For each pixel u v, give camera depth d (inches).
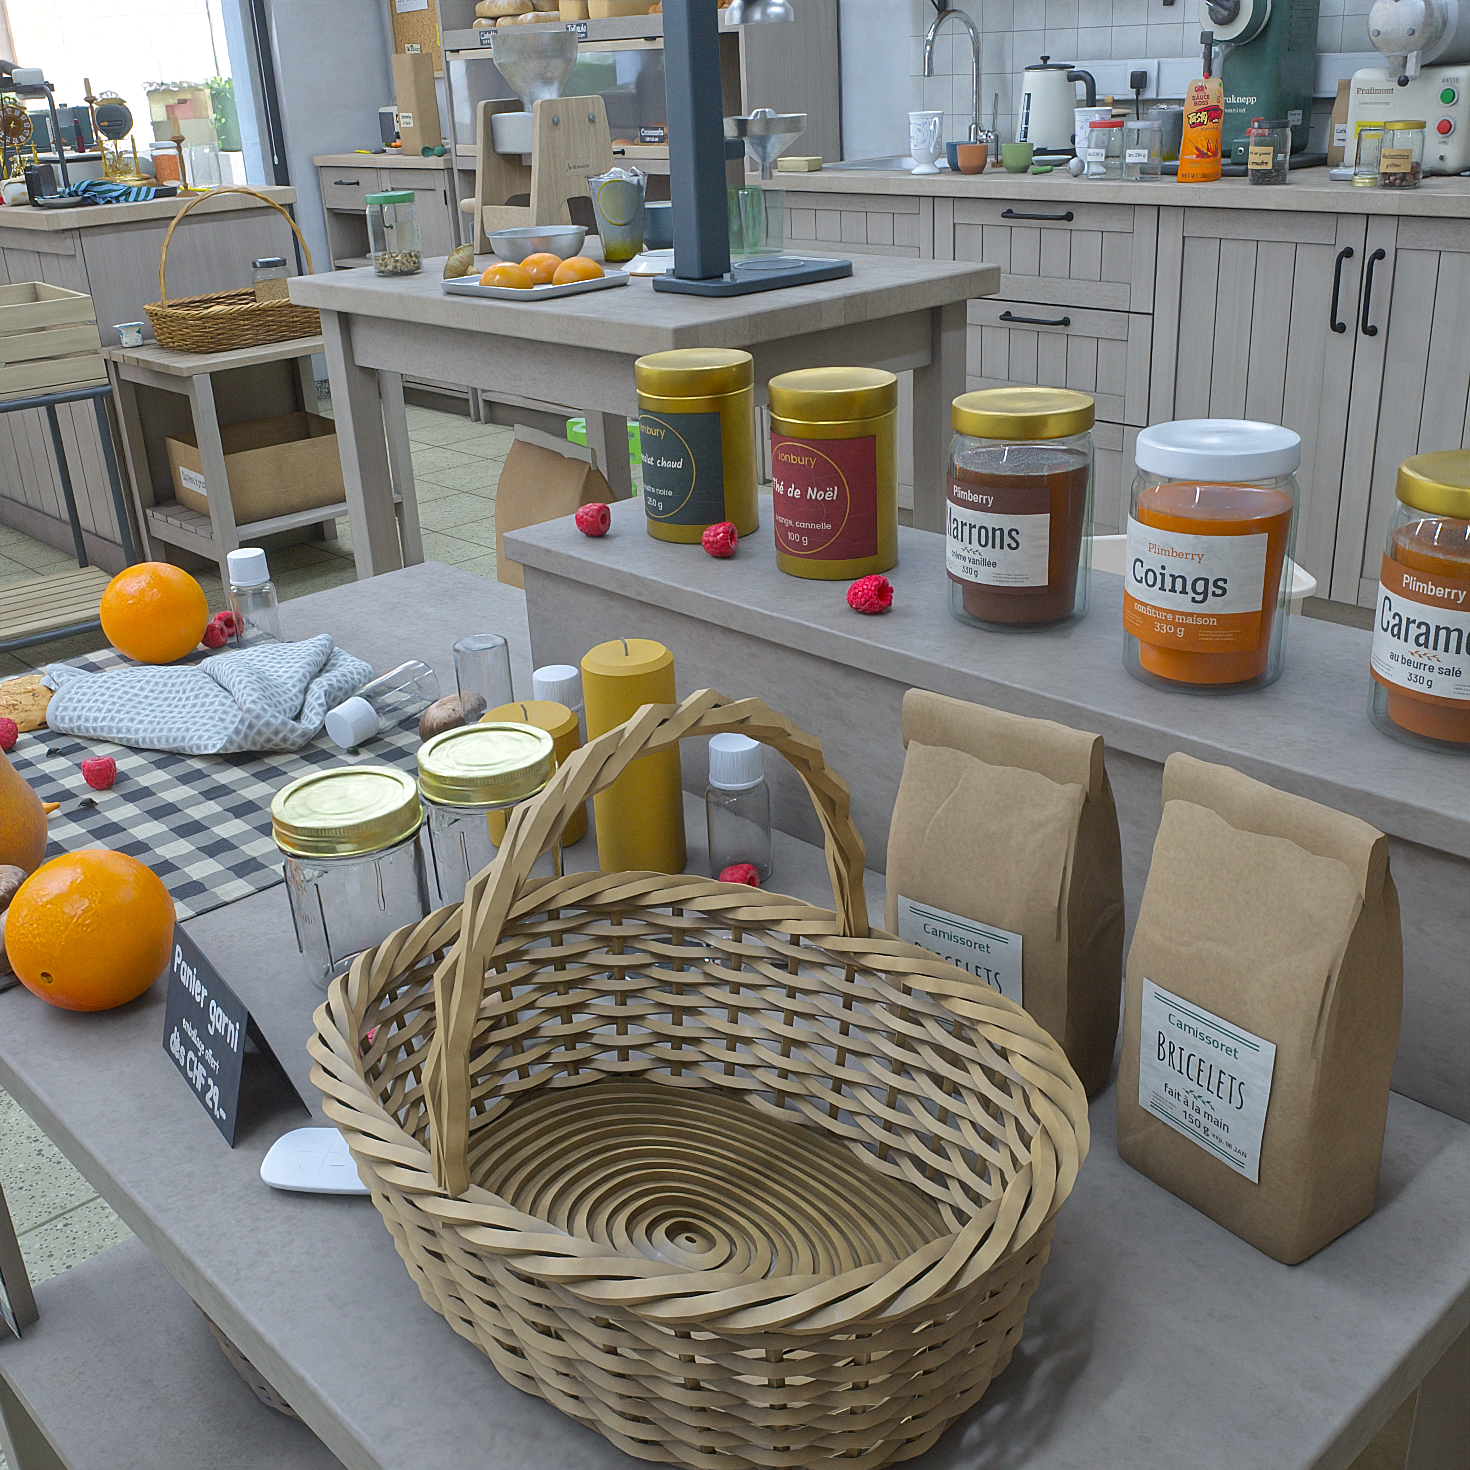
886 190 146.35
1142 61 148.51
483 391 222.66
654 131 181.52
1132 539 29.20
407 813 30.31
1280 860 22.20
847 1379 18.74
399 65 215.73
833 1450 19.81
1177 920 23.34
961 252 144.06
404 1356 22.62
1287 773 26.42
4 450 179.49
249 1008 31.27
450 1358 22.55
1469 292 112.63
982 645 32.22
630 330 73.78
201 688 44.07
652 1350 19.16
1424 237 113.53
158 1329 51.76
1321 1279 23.15
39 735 44.79
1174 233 127.80
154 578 48.21
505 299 82.26
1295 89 134.24
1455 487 24.84
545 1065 29.04
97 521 165.05
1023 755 25.16
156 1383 49.60
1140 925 24.03
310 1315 23.45
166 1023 29.98
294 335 150.03
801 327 77.07
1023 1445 20.68
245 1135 27.52
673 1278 18.28
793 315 76.50
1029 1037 22.60
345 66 236.28
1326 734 27.43
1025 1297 20.75
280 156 235.53
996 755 25.48
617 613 39.33
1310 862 21.85
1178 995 23.48
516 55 95.81
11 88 155.52
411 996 25.94
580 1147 26.61
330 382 97.68
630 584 38.12
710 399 38.36
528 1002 27.57
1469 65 121.10
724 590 36.27
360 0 235.17
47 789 41.32
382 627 52.15
